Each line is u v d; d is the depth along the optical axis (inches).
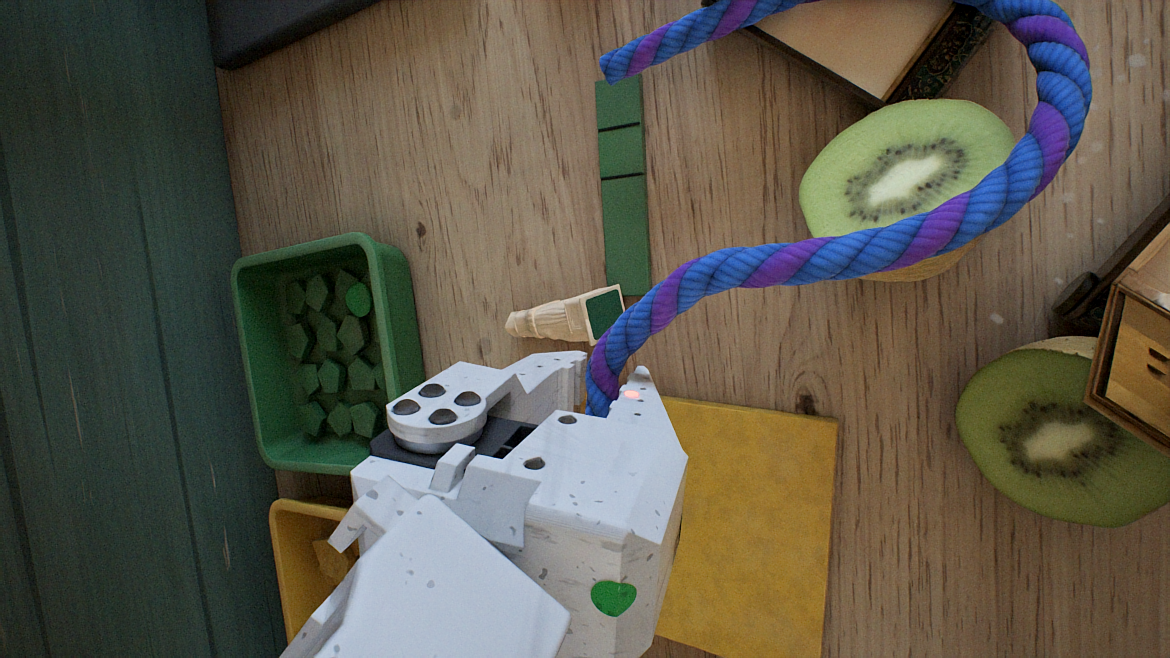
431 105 11.91
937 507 8.38
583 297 9.44
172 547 13.85
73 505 12.28
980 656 8.34
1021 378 6.61
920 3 7.41
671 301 6.65
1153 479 5.83
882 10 7.62
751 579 9.58
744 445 9.36
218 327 15.02
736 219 9.25
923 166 6.84
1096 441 6.15
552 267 11.00
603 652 4.51
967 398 7.30
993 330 7.79
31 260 11.88
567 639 4.58
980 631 8.30
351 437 14.07
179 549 13.98
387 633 2.89
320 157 13.69
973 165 6.59
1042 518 7.78
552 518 4.29
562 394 7.74
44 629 11.75
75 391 12.41
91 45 12.90
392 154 12.58
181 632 13.91
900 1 7.51
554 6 10.31
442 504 3.65
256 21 13.37
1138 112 6.82
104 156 13.04
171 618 13.75
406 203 12.56
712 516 9.78
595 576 4.30
